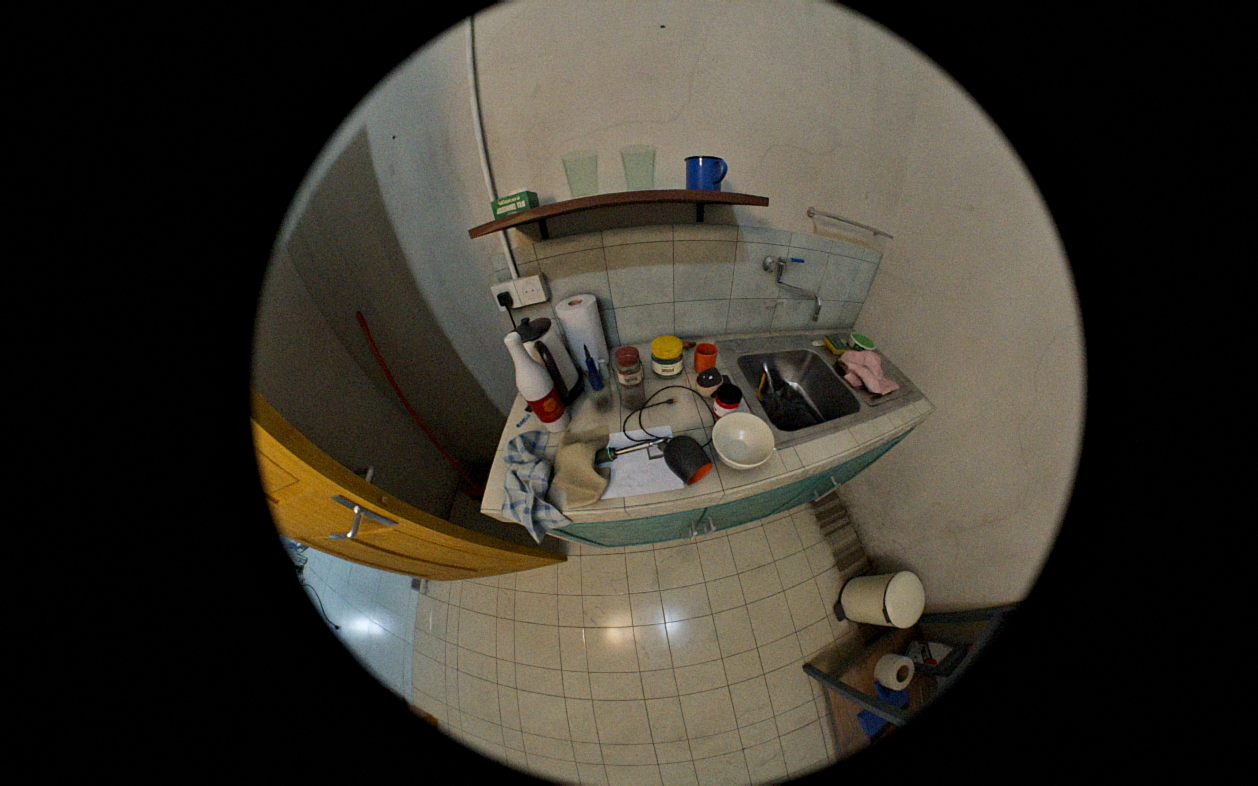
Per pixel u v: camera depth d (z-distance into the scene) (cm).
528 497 37.0
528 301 58.7
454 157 26.2
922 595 34.5
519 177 36.9
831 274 70.6
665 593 82.3
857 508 93.0
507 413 97.1
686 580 87.0
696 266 64.6
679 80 25.7
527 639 56.8
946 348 46.1
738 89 27.3
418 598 52.0
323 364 32.1
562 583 82.8
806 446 48.1
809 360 79.6
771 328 86.5
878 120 26.0
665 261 62.1
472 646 44.6
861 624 52.4
